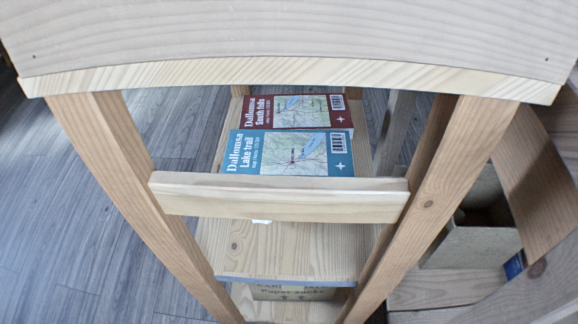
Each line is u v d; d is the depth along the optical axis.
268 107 0.655
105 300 0.851
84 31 0.122
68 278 0.891
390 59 0.129
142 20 0.119
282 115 0.637
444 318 0.584
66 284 0.875
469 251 0.581
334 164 0.533
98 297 0.856
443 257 0.611
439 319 0.584
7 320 0.752
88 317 0.807
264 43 0.127
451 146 0.182
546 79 0.122
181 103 1.480
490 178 0.643
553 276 0.169
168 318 0.827
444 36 0.116
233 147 0.566
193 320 0.826
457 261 0.622
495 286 0.615
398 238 0.276
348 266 0.456
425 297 0.621
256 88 1.532
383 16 0.114
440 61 0.126
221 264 0.464
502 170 0.277
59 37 0.123
